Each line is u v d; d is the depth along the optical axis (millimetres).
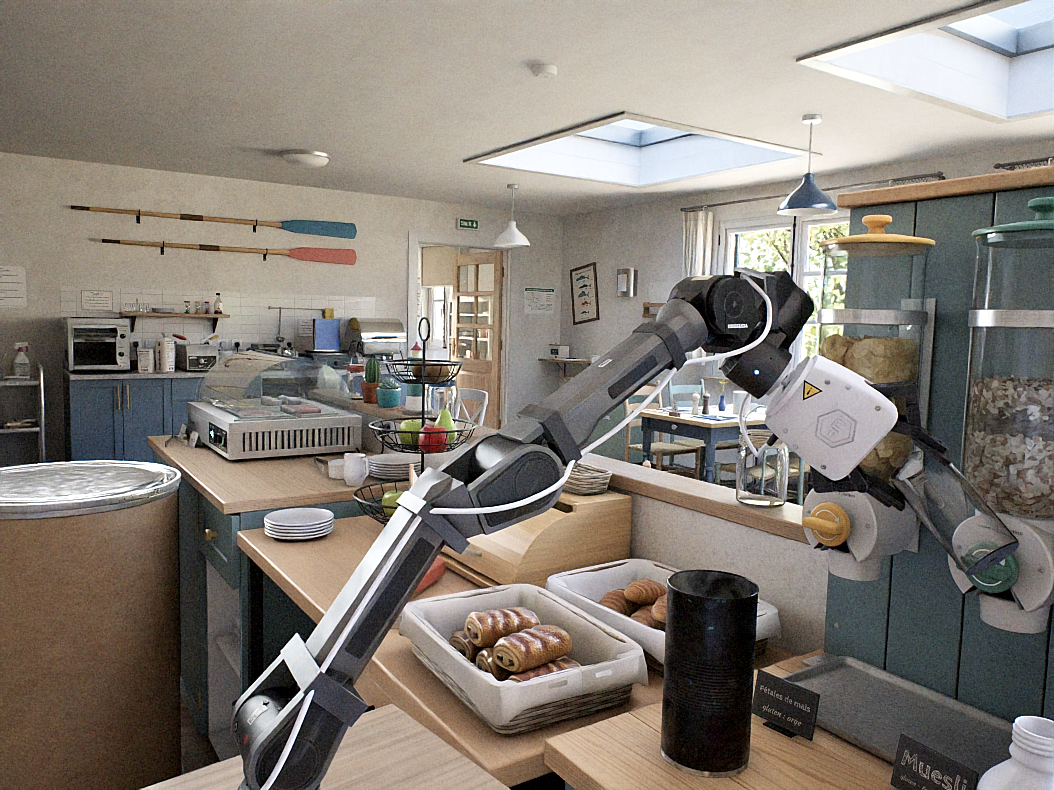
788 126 4387
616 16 2859
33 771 1948
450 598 1303
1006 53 3985
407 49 3272
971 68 3868
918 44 3613
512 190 6560
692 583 948
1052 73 3894
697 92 3781
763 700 996
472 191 6951
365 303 7305
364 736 876
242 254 6677
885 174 5389
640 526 1631
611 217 7784
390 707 942
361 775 802
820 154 5042
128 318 6241
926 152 4951
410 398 2577
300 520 1901
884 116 4128
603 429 7335
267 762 590
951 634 1043
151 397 5813
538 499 686
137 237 6231
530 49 3234
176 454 2606
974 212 1003
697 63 3357
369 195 7241
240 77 3725
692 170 5908
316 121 4546
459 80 3685
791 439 835
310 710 602
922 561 1073
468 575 1609
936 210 1043
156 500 2109
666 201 7143
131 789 2085
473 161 5520
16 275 5816
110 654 2014
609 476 1626
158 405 5844
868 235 959
